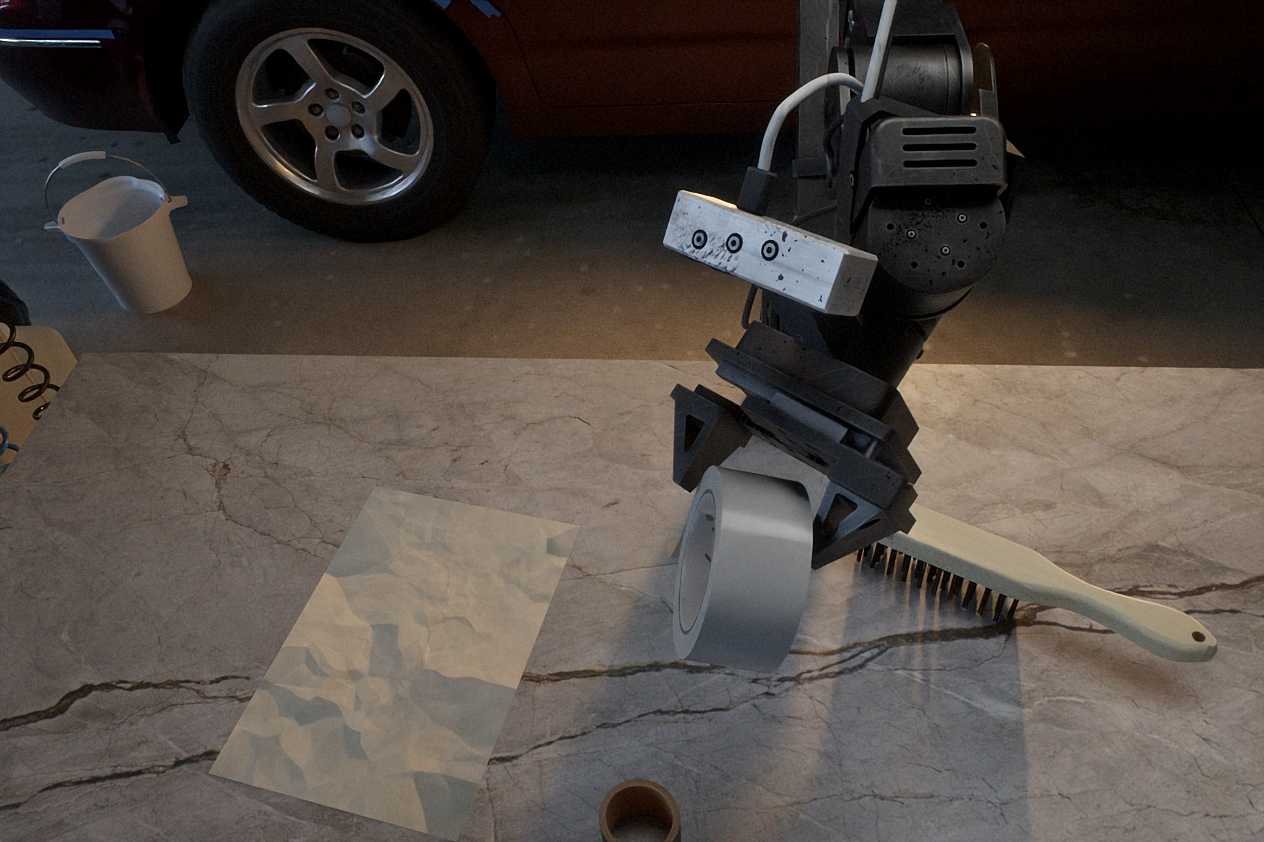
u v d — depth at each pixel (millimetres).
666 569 880
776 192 2642
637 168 2756
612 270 2453
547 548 902
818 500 923
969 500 914
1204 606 826
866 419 442
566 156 2817
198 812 752
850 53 495
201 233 2654
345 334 2342
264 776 768
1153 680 784
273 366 1090
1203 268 2338
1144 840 702
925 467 943
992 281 2347
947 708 777
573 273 2453
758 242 396
